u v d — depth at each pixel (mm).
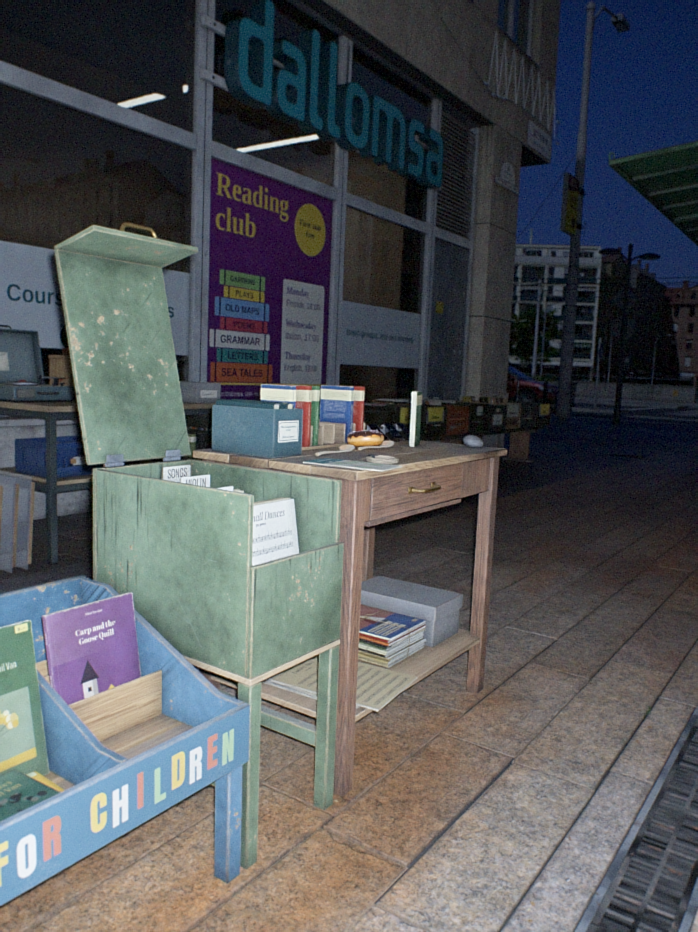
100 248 1648
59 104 4689
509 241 9824
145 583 1537
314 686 1840
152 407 1768
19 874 1000
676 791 1781
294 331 6760
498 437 10166
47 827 1030
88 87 8361
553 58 10434
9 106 8047
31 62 7691
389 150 7304
